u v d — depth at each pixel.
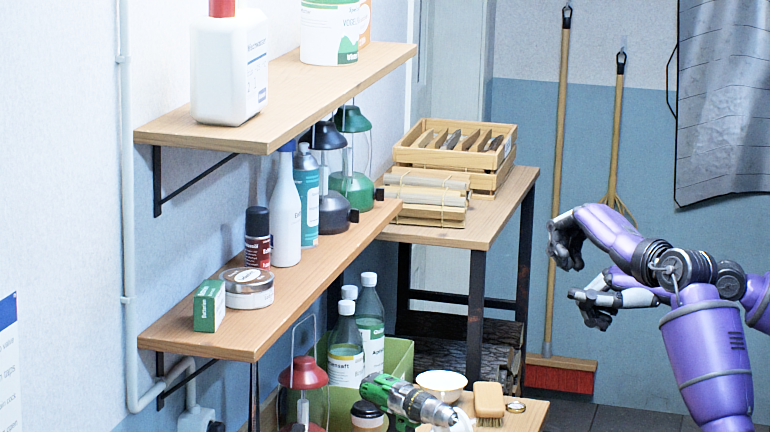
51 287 2.062
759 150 4.982
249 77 2.299
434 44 4.932
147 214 2.363
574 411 5.321
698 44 4.952
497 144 3.617
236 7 2.317
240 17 2.277
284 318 2.453
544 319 5.364
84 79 2.100
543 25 5.095
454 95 4.958
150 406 2.450
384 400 2.706
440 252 5.112
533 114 5.183
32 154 1.972
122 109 2.213
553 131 5.180
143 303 2.381
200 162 2.564
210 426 2.586
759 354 5.192
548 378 5.347
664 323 2.647
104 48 2.154
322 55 2.810
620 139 5.126
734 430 2.558
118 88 2.213
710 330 2.592
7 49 1.881
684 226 5.145
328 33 2.797
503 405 3.093
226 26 2.256
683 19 4.915
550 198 5.244
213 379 2.730
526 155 5.226
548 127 5.181
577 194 5.215
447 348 3.748
